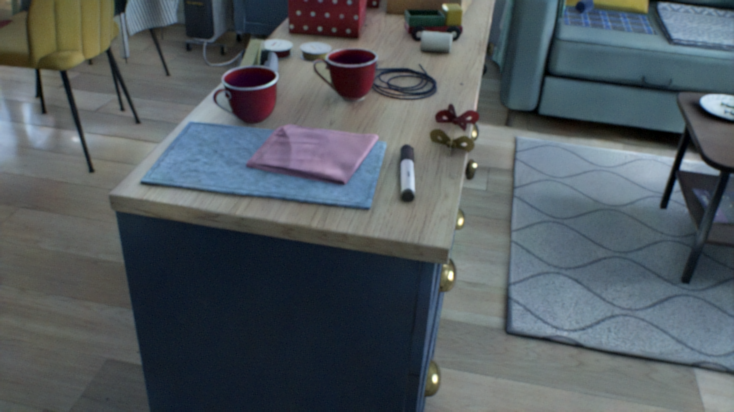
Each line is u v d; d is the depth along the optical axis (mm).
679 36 2810
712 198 2010
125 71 3434
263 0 3507
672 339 1942
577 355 1888
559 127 3118
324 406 1033
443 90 1237
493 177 2703
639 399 1762
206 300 970
